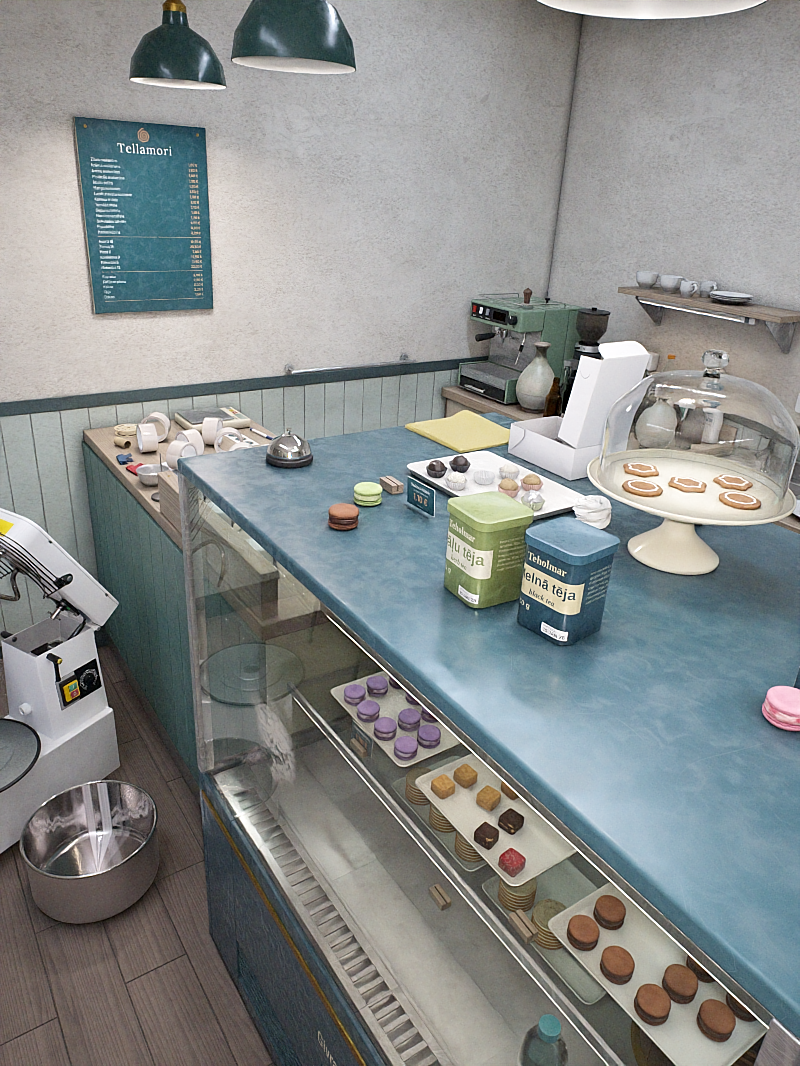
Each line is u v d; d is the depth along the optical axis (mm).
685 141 3004
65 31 2301
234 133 2675
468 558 942
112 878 1933
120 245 2588
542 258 3656
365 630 913
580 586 861
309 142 2832
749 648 911
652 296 3023
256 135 2718
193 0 2458
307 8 1506
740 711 799
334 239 3028
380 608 949
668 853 622
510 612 957
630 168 3232
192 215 2681
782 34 2635
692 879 600
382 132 2976
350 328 3215
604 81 3257
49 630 2301
